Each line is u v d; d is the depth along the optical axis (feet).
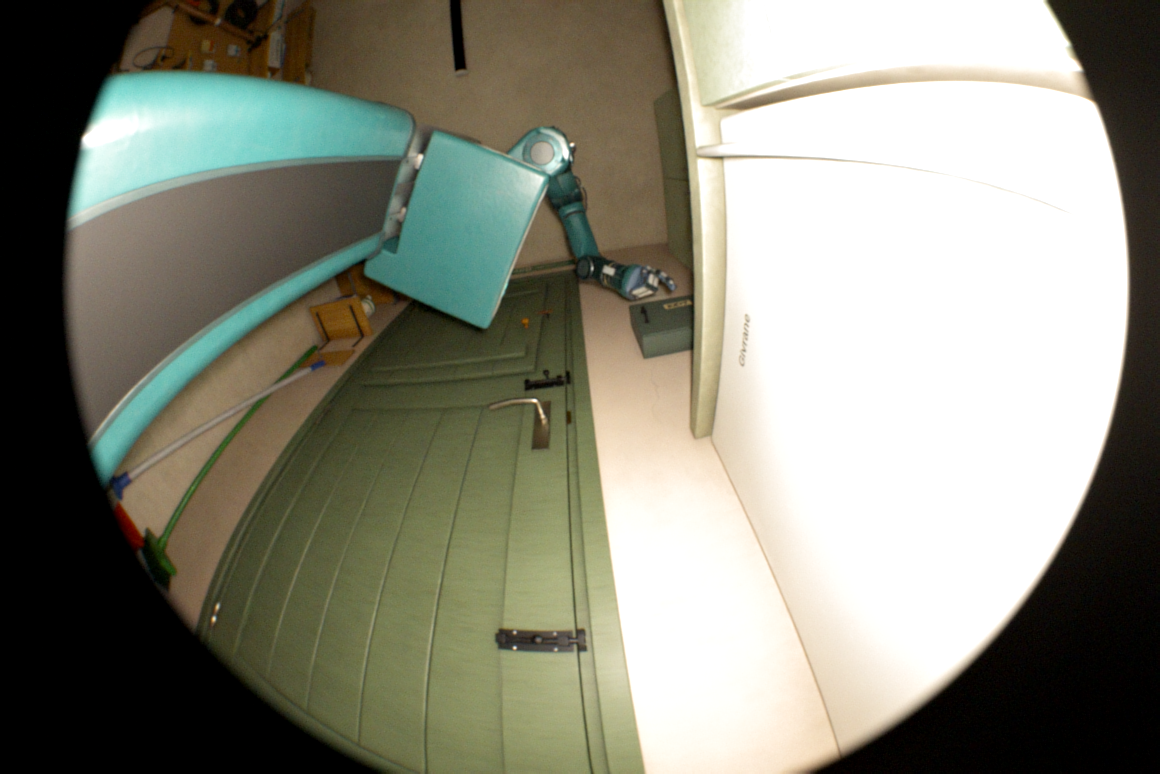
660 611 0.861
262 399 2.070
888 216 0.423
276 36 2.347
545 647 0.716
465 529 1.395
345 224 0.911
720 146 0.845
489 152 1.351
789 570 0.713
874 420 0.483
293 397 2.518
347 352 3.475
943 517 0.201
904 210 0.378
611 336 3.280
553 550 1.258
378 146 0.911
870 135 0.412
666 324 2.832
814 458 0.709
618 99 5.276
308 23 3.051
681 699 0.390
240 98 0.250
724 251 1.337
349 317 3.857
